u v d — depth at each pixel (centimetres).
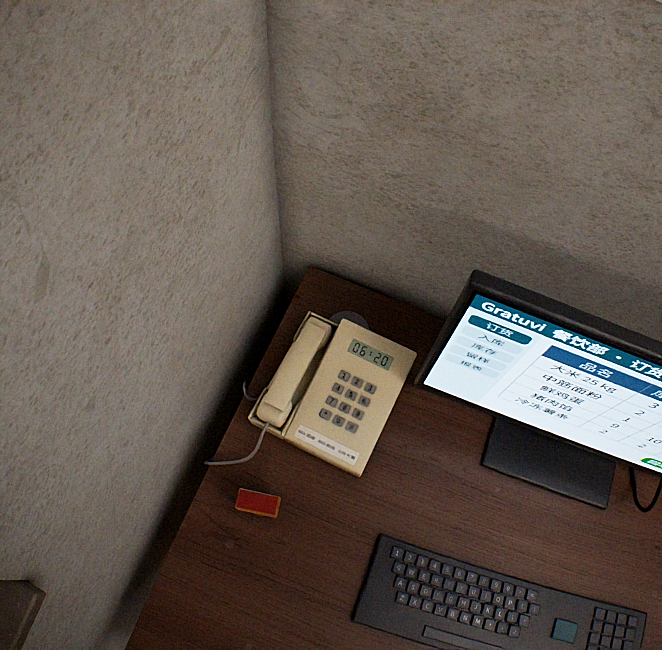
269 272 98.7
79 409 49.4
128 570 77.4
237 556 75.6
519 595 76.2
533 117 56.7
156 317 60.0
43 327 39.8
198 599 71.9
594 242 69.2
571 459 87.9
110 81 37.2
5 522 41.3
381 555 77.2
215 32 48.7
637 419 64.4
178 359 70.9
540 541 82.2
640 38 44.9
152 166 47.7
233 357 96.0
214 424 99.1
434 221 77.7
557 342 55.9
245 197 73.4
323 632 72.2
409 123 63.8
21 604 44.5
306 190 82.5
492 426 90.2
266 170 77.3
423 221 78.6
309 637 71.6
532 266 78.2
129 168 44.2
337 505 81.1
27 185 32.8
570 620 75.5
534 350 59.0
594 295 78.5
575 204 65.0
